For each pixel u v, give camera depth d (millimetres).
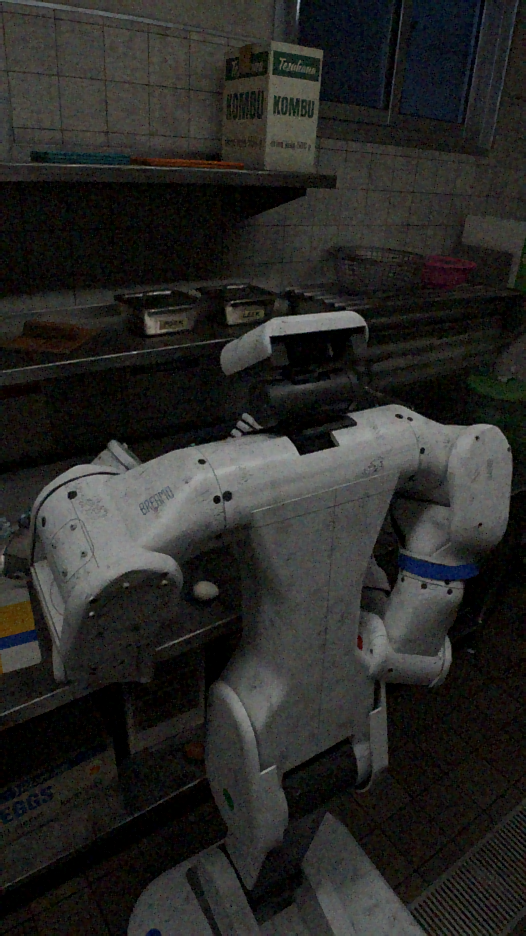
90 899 1398
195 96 1283
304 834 869
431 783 1739
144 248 1373
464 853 1552
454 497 669
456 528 676
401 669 743
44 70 1093
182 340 1236
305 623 632
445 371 2286
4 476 1382
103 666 609
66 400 1424
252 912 969
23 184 1163
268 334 520
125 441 1574
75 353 1121
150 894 1097
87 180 959
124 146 1244
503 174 1992
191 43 1226
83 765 1336
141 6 1141
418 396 2203
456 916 1407
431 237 1919
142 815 1393
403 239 1848
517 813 1660
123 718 1453
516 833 1606
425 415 2256
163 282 1439
